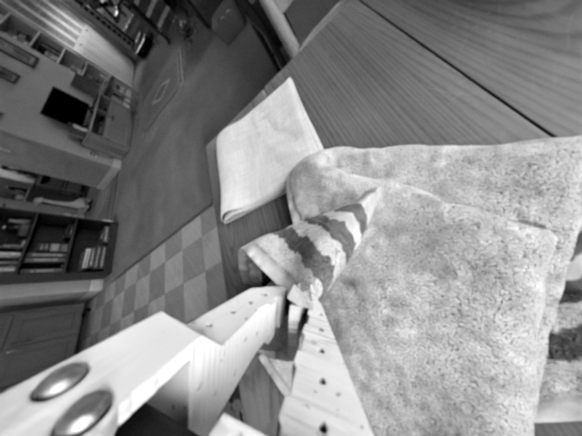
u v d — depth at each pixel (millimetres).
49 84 3267
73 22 4359
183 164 2086
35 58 3286
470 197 111
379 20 204
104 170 3466
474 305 85
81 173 3382
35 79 3132
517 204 98
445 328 91
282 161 227
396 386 107
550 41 125
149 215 2266
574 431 89
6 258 1918
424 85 162
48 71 3359
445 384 92
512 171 101
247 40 1949
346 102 202
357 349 117
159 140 2719
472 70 145
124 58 5154
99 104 3672
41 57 3381
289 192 180
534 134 119
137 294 1942
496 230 82
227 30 2048
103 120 3501
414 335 99
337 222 99
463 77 148
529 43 131
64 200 4154
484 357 83
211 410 52
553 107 117
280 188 218
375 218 120
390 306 106
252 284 191
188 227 1710
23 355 1993
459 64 151
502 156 105
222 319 64
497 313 81
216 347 50
